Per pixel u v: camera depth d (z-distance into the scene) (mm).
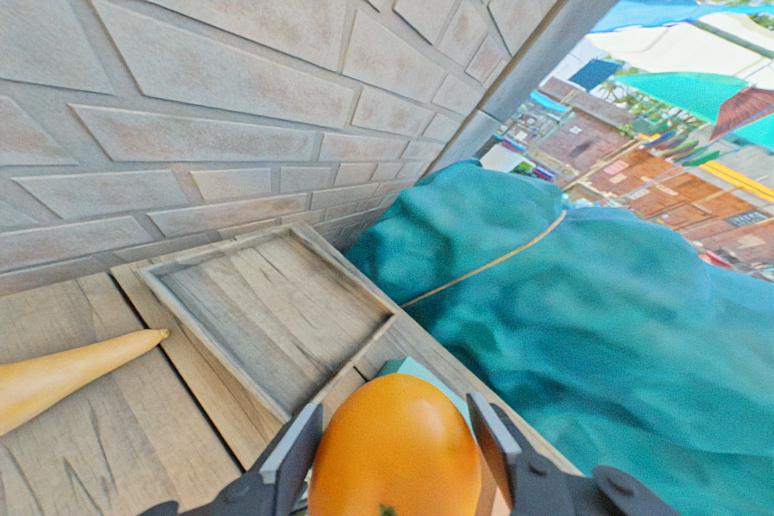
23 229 212
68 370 166
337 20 218
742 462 360
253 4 175
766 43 1683
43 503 145
